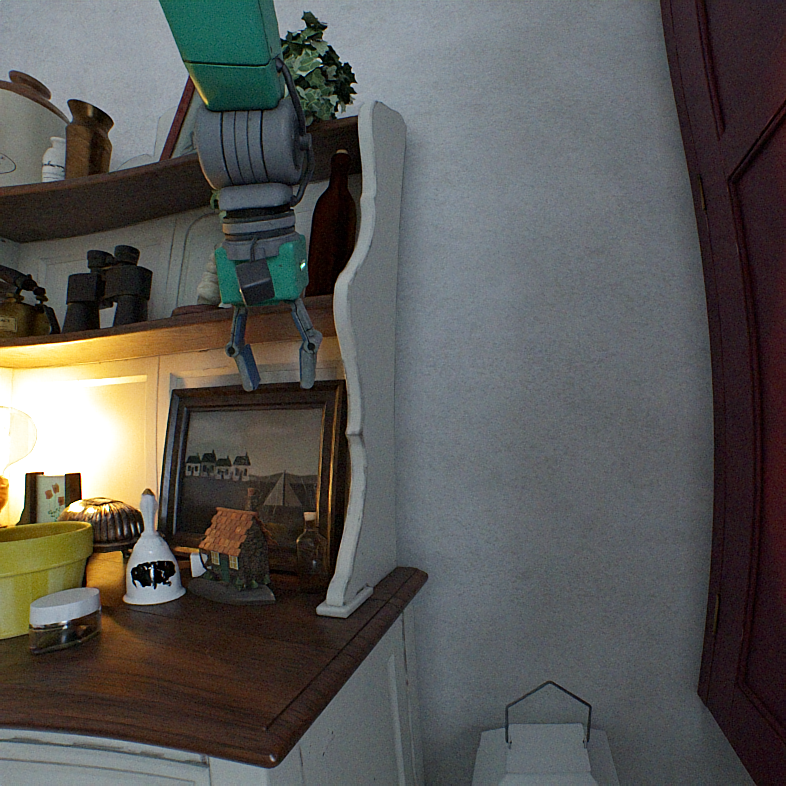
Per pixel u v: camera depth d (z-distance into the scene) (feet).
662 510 2.087
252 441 2.099
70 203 2.024
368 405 1.793
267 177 0.980
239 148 0.883
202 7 0.670
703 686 1.951
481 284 2.205
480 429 2.186
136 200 2.063
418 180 2.257
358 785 1.331
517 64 2.223
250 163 0.920
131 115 2.511
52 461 2.369
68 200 1.997
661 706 2.050
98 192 1.949
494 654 2.148
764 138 1.317
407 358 2.232
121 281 1.917
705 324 2.087
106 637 1.080
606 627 2.096
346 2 2.360
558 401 2.152
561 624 2.120
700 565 2.058
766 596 1.500
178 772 0.816
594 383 2.137
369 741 1.482
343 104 2.007
